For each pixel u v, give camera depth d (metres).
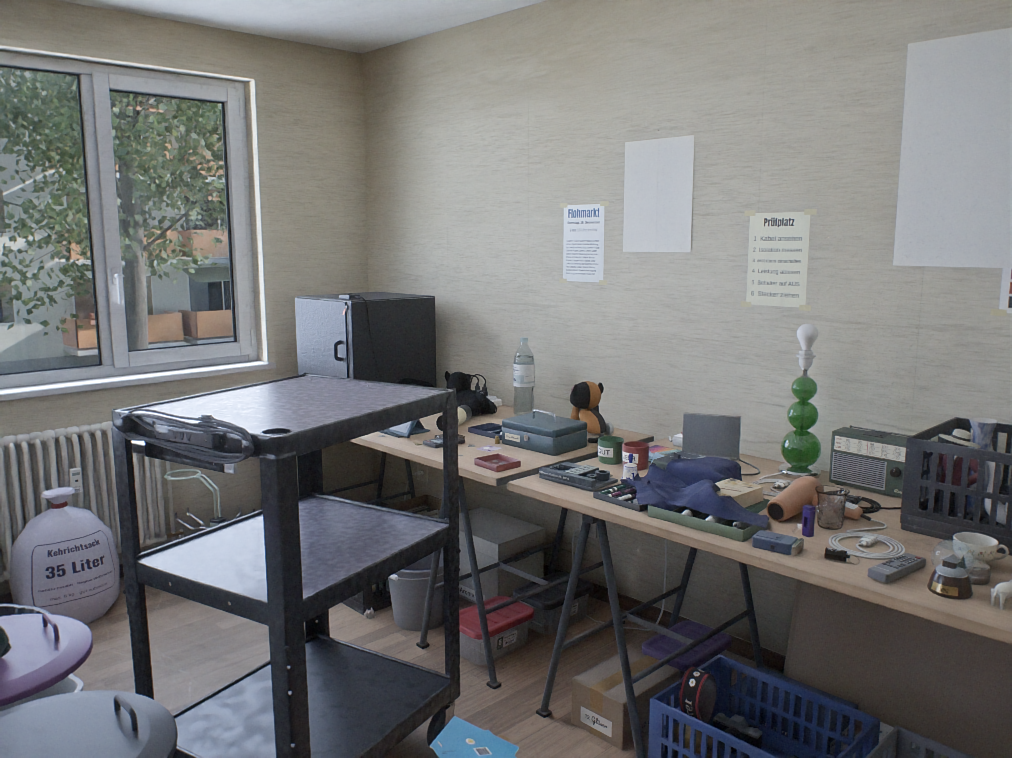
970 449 1.911
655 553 3.172
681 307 2.959
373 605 3.289
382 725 2.183
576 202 3.257
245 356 4.024
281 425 1.855
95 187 3.463
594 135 3.154
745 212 2.731
